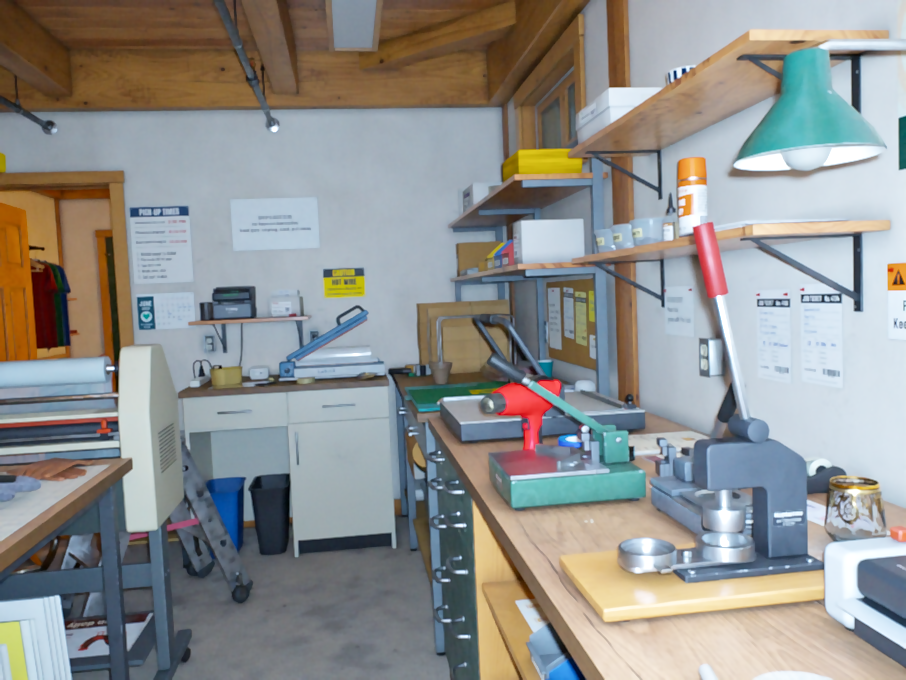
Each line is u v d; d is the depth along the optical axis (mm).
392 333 4506
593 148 2262
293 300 4140
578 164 2773
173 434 2613
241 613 3203
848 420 1518
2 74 4052
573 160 2769
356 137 4413
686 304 2216
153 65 4154
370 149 4428
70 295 7486
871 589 829
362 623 3052
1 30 3271
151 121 4253
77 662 2358
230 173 4328
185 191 4299
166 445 2505
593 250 2752
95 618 2688
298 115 4362
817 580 982
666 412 2401
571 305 3200
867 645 849
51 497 1775
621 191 2646
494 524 1415
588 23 2945
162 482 2433
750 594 949
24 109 3832
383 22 3885
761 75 1543
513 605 1673
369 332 4487
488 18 3757
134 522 2330
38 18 3635
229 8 3620
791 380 1707
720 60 1427
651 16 2358
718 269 1009
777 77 1420
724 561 1012
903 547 878
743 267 1890
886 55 1361
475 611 1852
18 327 4891
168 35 3935
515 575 1822
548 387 1800
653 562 993
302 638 2940
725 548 1011
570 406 1533
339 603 3263
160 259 4298
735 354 1026
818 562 1015
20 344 4909
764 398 1825
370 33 3631
